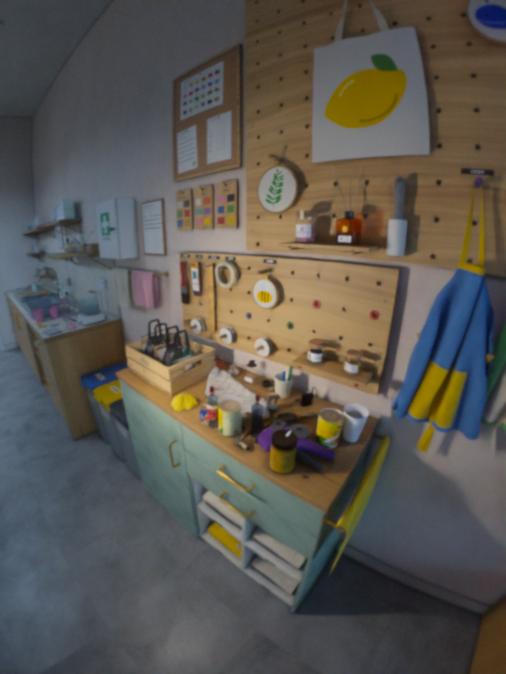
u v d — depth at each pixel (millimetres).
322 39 671
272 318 1108
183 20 1027
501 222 537
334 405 1027
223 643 788
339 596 962
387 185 710
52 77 2255
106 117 1675
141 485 1634
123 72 1438
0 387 2635
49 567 1014
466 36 419
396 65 552
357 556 1117
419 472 862
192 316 1450
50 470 1658
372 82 618
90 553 1142
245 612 924
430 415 748
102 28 1505
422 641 672
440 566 837
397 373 859
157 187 1455
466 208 588
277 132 884
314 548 685
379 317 826
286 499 711
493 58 402
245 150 1032
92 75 1714
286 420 933
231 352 1373
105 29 1481
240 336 1251
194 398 1044
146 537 1283
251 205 1040
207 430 900
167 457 1159
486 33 367
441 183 613
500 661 372
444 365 671
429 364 721
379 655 666
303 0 649
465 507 753
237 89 952
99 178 1906
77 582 975
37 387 2706
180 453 1060
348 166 767
